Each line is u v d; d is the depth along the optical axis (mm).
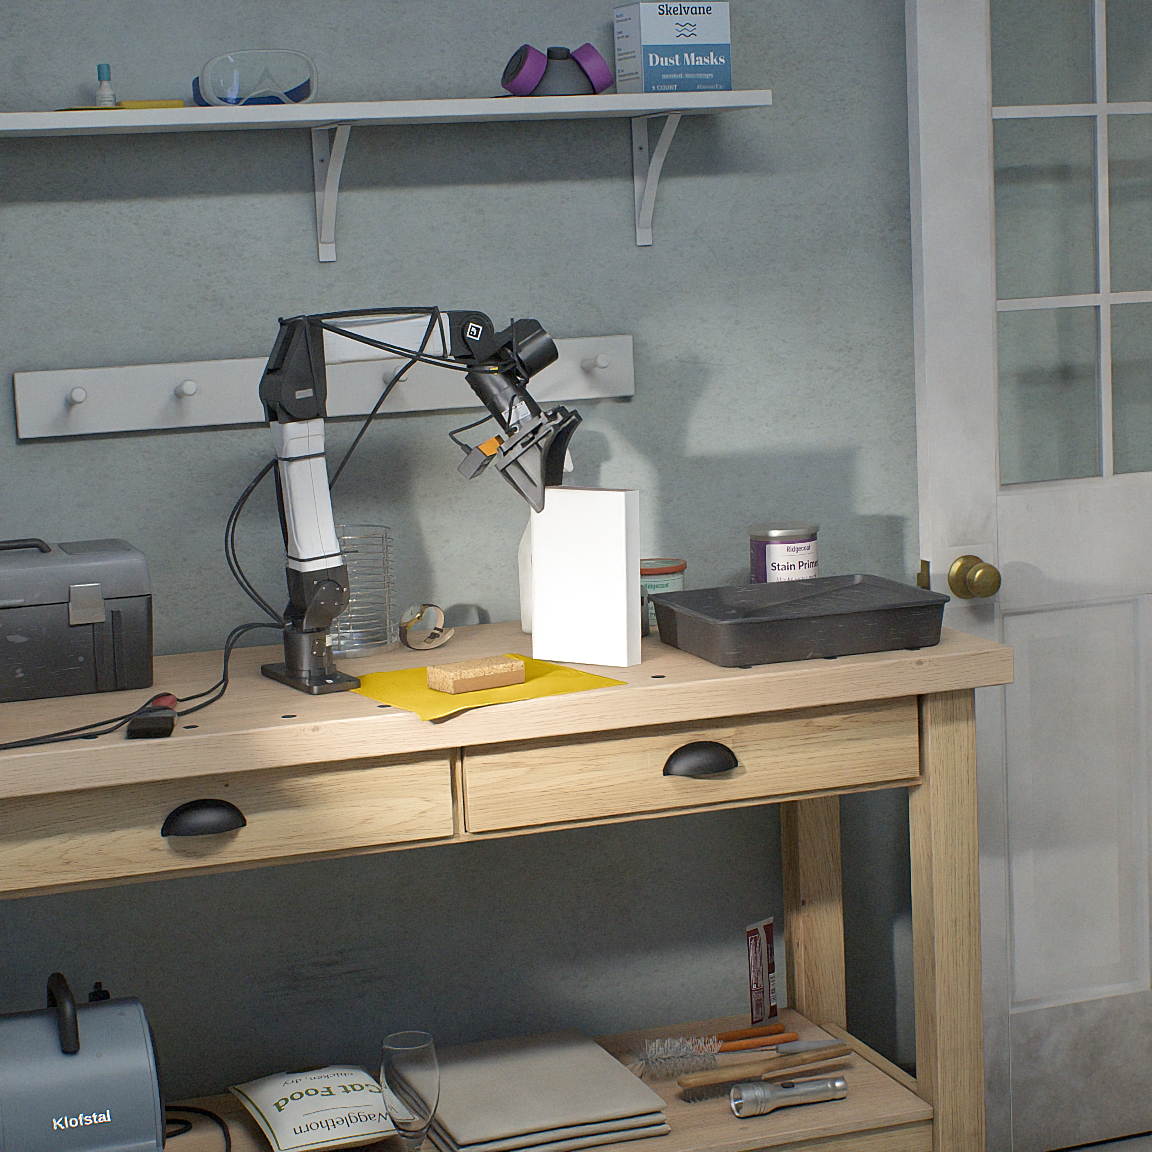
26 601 3217
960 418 3659
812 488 3850
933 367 3634
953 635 3404
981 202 3631
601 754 3189
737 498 3812
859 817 3942
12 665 3224
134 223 3475
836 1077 3456
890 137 3823
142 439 3513
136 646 3272
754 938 3741
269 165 3525
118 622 3255
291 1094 3354
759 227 3771
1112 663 3803
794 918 3823
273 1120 3315
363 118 3336
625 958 3842
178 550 3548
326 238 3552
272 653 3516
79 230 3452
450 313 3277
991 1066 3805
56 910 3552
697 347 3762
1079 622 3778
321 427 3219
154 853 3019
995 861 3766
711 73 3565
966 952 3380
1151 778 3848
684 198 3728
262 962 3658
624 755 3199
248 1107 3409
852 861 3947
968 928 3377
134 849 3011
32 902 3540
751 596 3511
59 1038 3127
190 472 3540
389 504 3638
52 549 3341
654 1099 3351
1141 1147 3883
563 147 3659
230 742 2976
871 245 3834
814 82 3772
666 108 3470
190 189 3494
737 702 3180
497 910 3766
